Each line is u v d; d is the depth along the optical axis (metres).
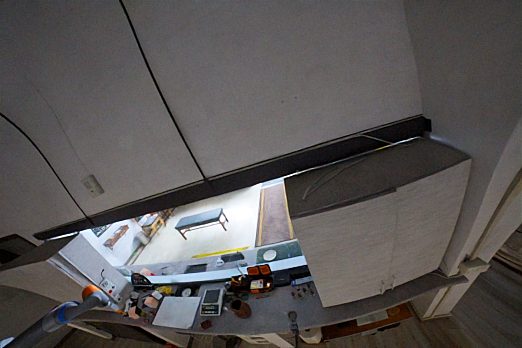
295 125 0.922
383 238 0.729
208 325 1.136
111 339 1.893
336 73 0.800
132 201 1.186
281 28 0.722
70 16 0.671
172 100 0.881
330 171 0.929
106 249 3.419
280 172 1.022
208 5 0.675
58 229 1.426
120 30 0.707
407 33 0.671
